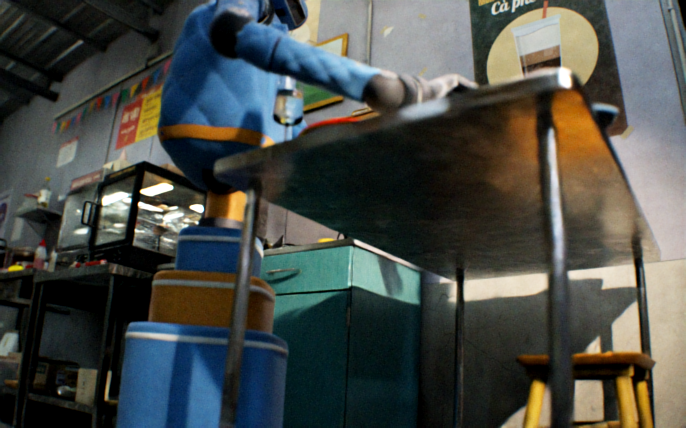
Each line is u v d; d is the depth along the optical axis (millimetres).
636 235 1238
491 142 834
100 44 4331
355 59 2578
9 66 4654
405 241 1396
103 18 4057
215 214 1341
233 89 1266
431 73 2286
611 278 1645
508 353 1784
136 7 3906
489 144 841
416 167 945
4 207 4892
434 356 1942
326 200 1134
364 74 953
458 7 2291
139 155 3543
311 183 1046
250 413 1102
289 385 1700
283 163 962
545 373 1125
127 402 1112
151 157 3442
